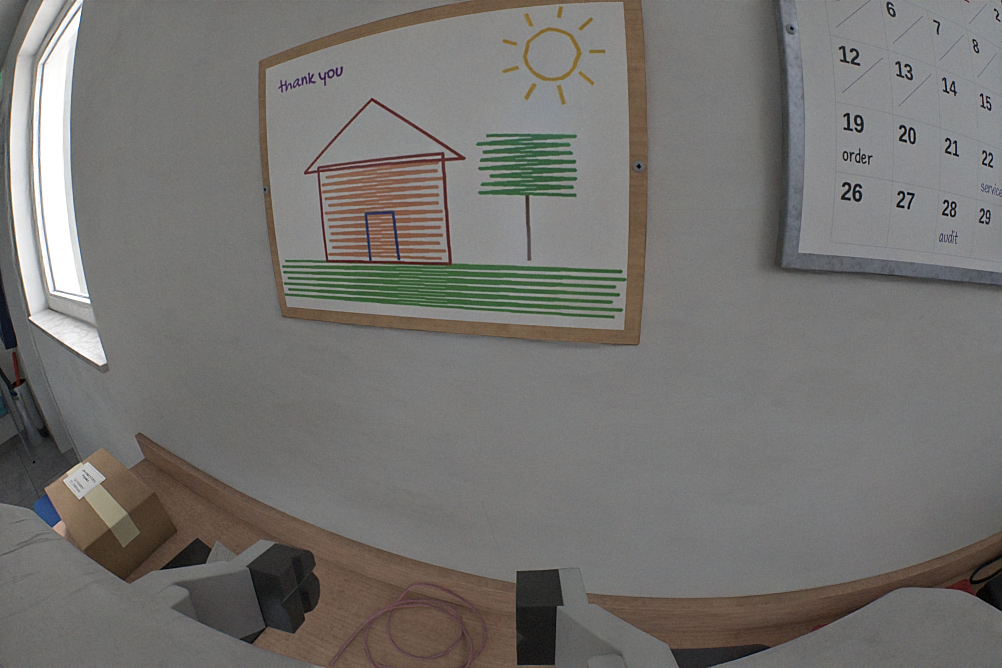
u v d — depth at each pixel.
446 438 0.361
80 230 0.489
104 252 0.468
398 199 0.289
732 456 0.298
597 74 0.232
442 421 0.356
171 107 0.343
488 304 0.296
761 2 0.199
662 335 0.285
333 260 0.319
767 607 0.320
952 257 0.191
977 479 0.227
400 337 0.341
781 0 0.185
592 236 0.264
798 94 0.202
